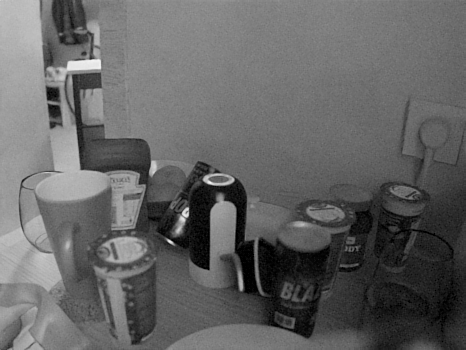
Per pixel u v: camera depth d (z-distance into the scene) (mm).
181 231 517
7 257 508
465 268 365
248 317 430
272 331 385
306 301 369
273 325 396
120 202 470
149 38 714
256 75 633
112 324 362
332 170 622
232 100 671
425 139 494
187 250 554
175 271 506
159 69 726
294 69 597
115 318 353
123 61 749
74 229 373
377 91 545
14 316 341
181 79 709
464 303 338
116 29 731
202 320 423
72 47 3969
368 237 500
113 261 334
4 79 1731
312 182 647
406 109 532
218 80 671
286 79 610
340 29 541
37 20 1807
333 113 590
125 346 371
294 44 584
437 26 473
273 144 660
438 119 492
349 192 502
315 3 546
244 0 598
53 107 4453
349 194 496
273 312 392
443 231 559
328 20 545
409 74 514
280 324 387
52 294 437
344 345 96
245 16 607
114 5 714
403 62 513
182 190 535
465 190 524
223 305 448
